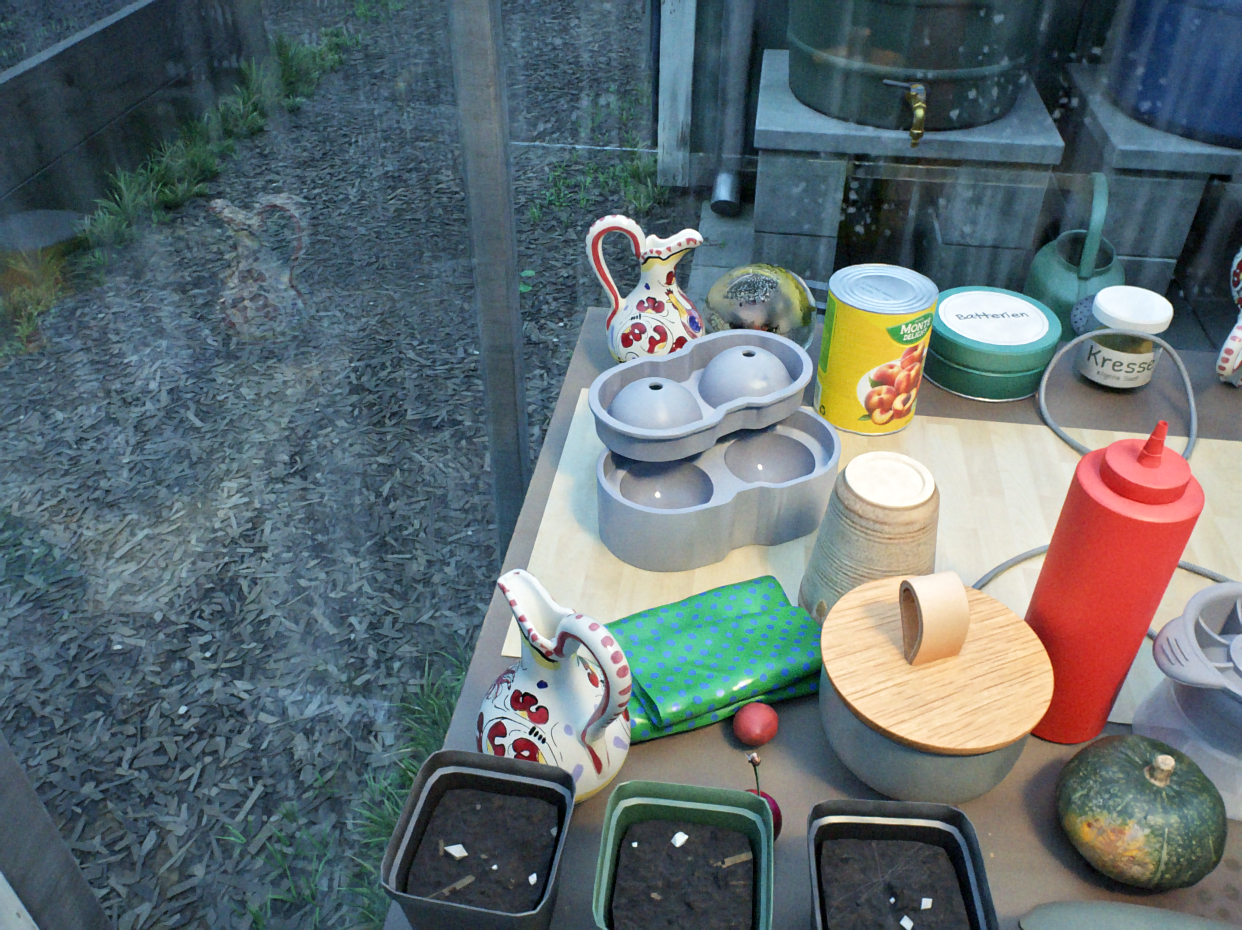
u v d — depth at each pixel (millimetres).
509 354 977
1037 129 2224
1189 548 675
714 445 703
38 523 1893
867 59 2137
